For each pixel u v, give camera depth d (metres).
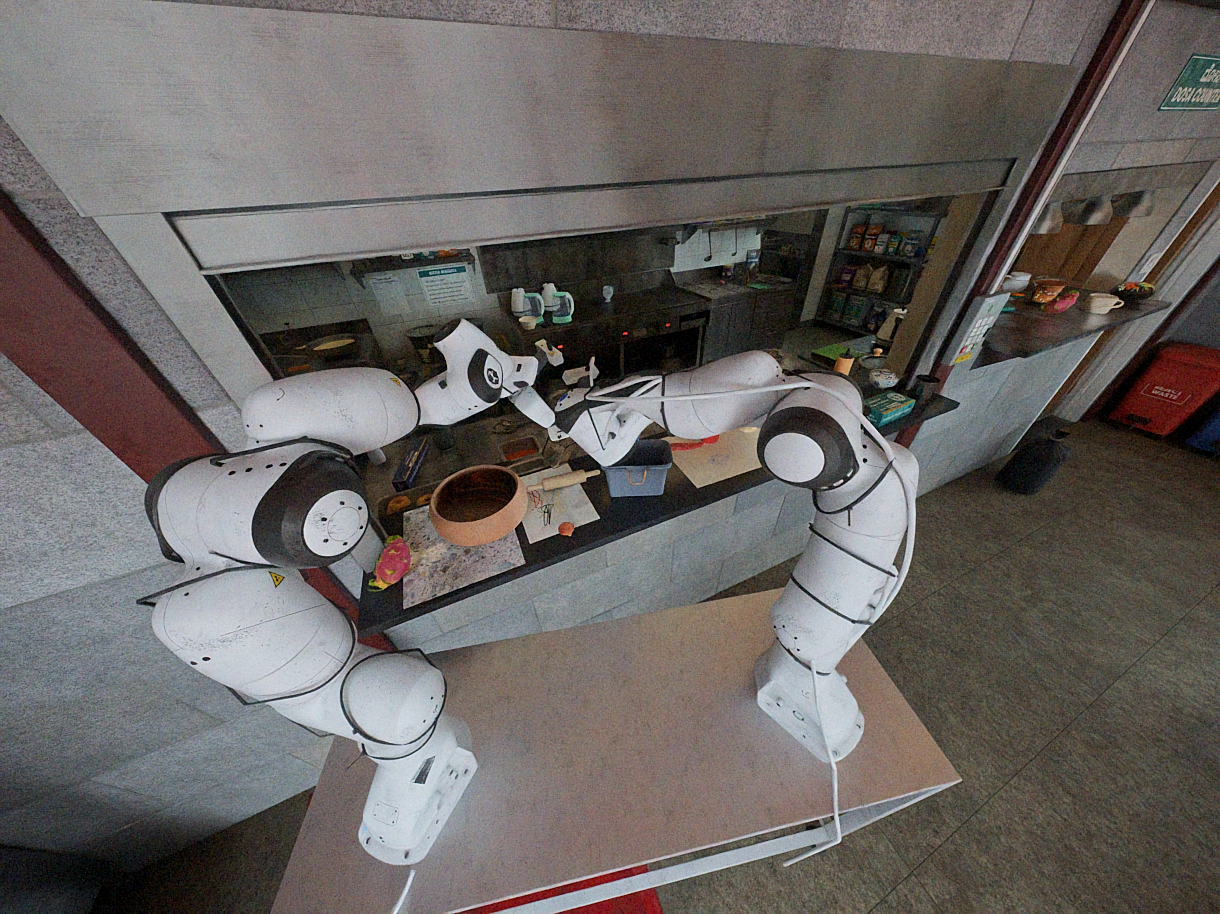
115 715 0.916
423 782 0.648
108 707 0.896
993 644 1.736
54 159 0.445
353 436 0.436
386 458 1.624
